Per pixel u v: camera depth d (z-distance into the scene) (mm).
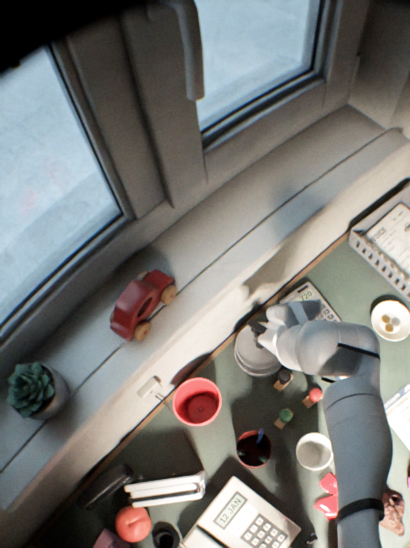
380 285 1059
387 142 714
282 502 981
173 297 640
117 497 957
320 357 485
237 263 662
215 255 662
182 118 448
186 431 985
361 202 982
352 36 503
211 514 909
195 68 326
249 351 967
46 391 548
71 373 625
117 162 455
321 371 502
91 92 335
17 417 612
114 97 363
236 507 919
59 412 596
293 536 947
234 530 919
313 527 978
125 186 505
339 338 486
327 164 698
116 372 630
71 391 622
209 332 908
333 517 974
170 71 366
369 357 488
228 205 675
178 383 1007
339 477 429
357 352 492
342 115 717
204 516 906
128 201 546
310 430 1004
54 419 615
